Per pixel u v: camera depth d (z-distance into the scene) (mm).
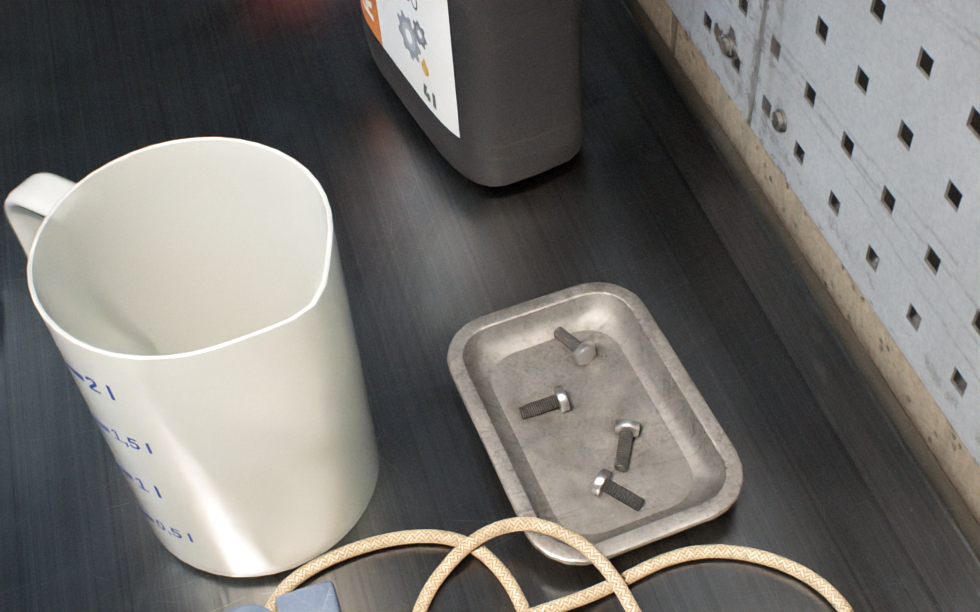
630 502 657
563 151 822
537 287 771
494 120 778
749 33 649
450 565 641
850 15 542
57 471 698
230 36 947
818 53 580
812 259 700
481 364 726
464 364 710
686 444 685
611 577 618
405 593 641
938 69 486
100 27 961
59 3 984
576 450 688
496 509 670
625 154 845
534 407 698
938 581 616
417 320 758
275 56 929
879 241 570
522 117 784
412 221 812
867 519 657
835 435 692
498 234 802
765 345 734
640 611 616
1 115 899
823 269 690
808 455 684
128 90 911
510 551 654
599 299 742
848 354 652
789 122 630
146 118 890
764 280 735
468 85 761
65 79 922
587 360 723
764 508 664
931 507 602
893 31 511
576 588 638
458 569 648
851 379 653
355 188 834
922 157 515
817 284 684
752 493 670
